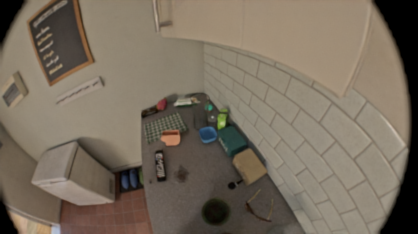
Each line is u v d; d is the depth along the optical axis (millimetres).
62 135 712
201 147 658
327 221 161
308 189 271
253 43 58
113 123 931
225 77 667
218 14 75
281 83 328
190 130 758
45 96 439
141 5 455
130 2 412
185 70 892
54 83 439
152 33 613
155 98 956
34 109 402
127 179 1267
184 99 913
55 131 644
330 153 197
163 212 401
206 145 667
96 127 870
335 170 177
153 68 784
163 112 908
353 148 127
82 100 664
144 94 891
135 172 1363
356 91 106
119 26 490
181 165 578
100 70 613
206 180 515
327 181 200
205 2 82
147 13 508
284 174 392
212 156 612
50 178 425
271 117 419
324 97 197
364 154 94
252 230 324
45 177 410
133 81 784
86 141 901
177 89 981
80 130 799
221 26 79
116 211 977
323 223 174
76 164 679
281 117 370
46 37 221
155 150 647
